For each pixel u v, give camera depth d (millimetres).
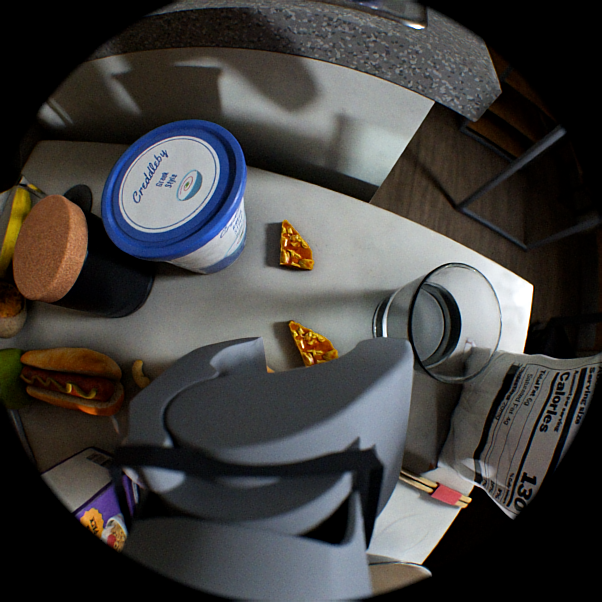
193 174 143
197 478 56
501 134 1092
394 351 105
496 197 1096
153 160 144
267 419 64
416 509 222
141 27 109
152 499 58
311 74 152
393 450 91
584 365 99
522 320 255
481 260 261
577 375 101
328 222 258
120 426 224
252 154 285
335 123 199
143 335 237
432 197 1070
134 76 170
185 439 55
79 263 138
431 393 241
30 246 123
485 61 101
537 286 1047
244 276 248
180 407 70
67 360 187
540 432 111
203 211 140
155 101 211
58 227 125
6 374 163
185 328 240
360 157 233
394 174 1075
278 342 242
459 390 241
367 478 85
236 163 143
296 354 241
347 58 128
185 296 244
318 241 255
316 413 65
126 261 194
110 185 140
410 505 223
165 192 141
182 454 51
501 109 897
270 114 209
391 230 260
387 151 210
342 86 155
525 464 111
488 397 179
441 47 99
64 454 211
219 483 54
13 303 199
